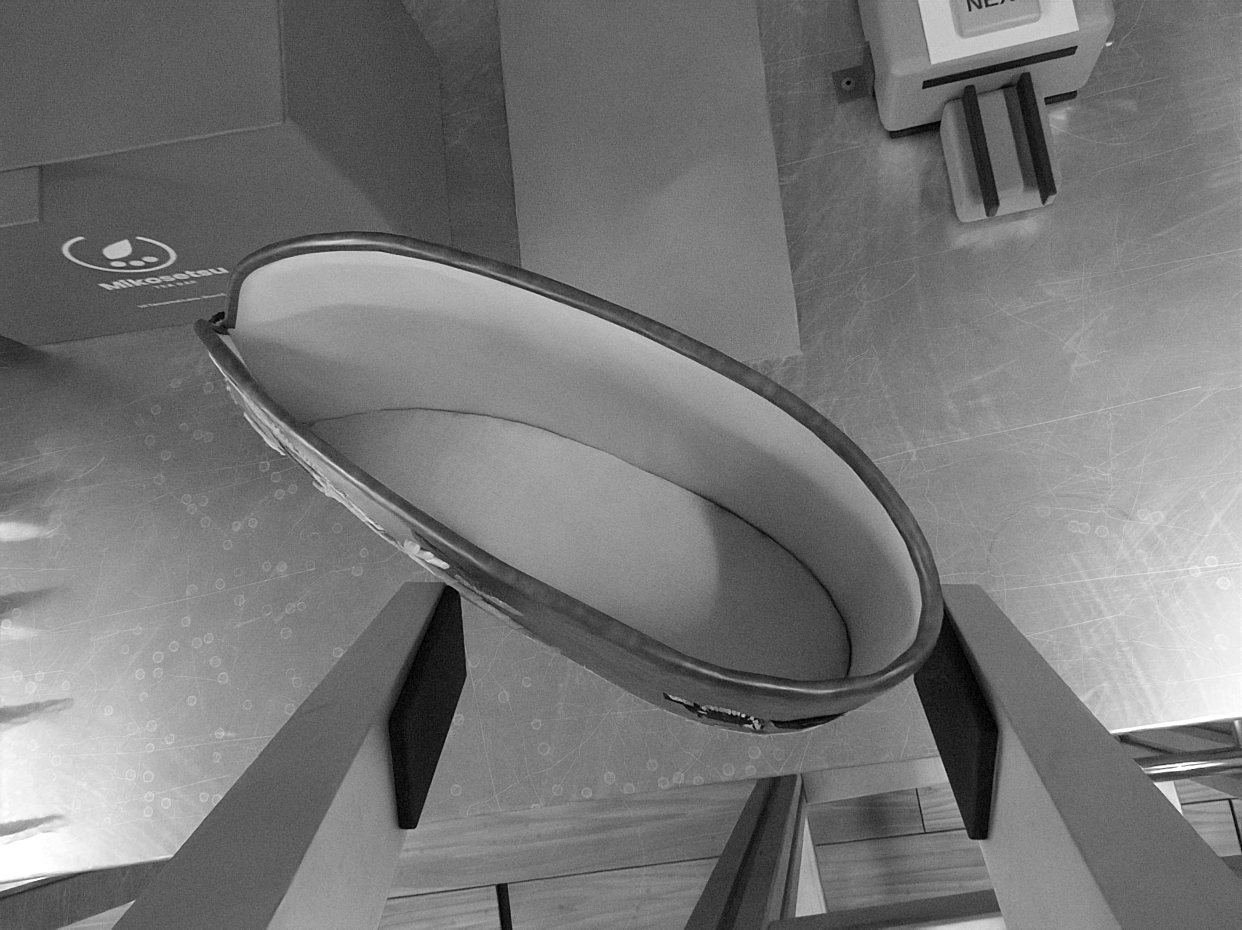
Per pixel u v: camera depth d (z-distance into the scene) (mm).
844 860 1268
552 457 172
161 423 558
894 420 495
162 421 558
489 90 556
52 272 484
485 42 561
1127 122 499
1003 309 495
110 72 387
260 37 379
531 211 538
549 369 152
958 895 502
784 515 156
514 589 117
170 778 526
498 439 175
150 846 523
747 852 724
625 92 540
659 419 151
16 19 397
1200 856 96
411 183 496
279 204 437
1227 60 496
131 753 532
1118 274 489
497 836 1340
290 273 146
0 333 554
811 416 122
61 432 566
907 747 472
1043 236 497
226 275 504
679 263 521
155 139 380
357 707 123
